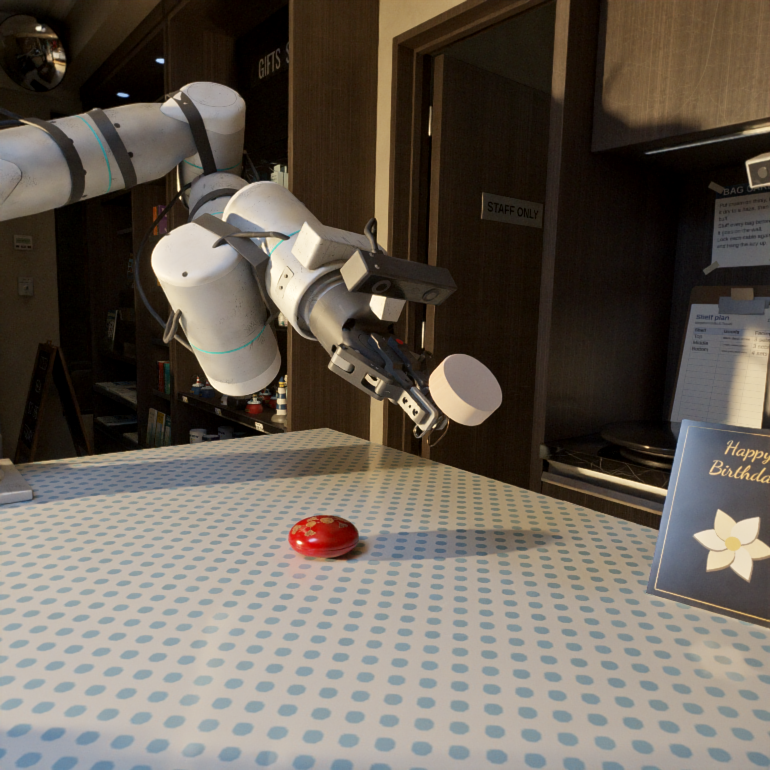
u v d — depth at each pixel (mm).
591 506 1151
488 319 2555
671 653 496
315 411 2286
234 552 673
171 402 3208
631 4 1123
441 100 2263
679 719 416
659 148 1185
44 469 976
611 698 437
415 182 2284
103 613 537
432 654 486
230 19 2887
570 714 419
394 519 789
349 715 412
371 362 571
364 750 380
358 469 1022
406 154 2259
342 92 2198
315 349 2255
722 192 1352
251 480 944
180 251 671
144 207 3590
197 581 602
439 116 2275
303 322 680
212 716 408
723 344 1343
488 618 545
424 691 440
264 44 2896
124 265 4519
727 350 1335
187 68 2980
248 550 680
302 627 522
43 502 820
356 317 608
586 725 408
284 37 2751
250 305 716
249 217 702
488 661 479
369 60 2250
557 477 1204
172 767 362
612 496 1110
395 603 568
